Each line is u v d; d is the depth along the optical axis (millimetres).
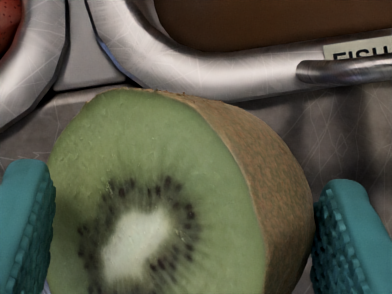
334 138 193
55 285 144
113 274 131
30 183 119
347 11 257
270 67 188
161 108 118
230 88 187
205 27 252
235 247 112
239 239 111
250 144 114
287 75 189
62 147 137
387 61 159
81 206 135
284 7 255
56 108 187
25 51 183
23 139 186
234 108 122
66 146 136
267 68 188
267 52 190
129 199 126
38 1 184
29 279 110
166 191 120
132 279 128
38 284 121
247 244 110
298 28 255
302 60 189
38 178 121
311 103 193
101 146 129
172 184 118
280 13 255
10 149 185
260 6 255
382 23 258
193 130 114
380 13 258
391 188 194
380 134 194
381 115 195
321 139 193
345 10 257
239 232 111
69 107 187
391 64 159
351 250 112
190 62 187
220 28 253
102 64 189
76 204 136
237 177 109
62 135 136
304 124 193
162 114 118
